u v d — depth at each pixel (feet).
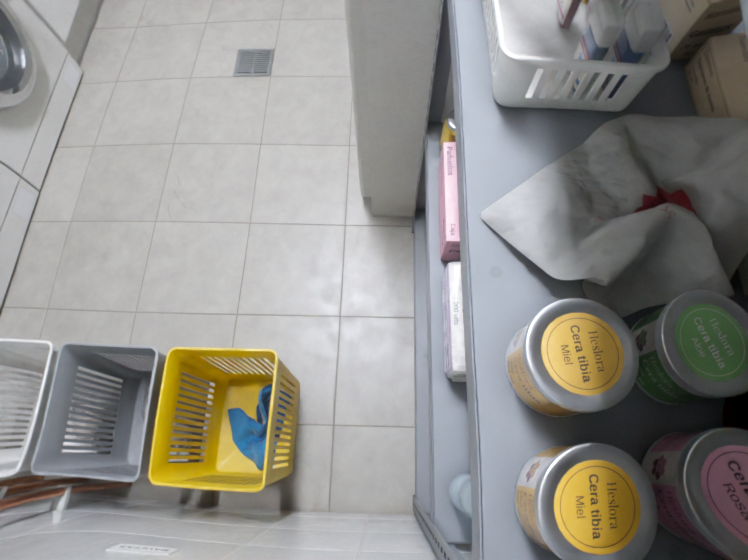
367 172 4.605
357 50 3.203
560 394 1.219
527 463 1.363
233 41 6.163
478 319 1.541
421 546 2.654
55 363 3.417
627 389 1.219
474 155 1.782
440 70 3.044
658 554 1.269
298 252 4.991
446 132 3.103
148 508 3.561
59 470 3.183
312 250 4.997
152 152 5.508
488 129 1.826
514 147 1.793
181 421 3.526
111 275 4.925
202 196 5.267
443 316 2.863
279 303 4.779
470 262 1.618
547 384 1.229
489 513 1.325
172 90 5.865
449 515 2.531
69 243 5.079
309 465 4.202
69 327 4.715
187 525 2.969
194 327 4.699
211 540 2.550
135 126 5.664
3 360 3.790
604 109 1.835
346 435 4.292
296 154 5.459
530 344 1.270
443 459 2.641
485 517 1.322
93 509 3.261
